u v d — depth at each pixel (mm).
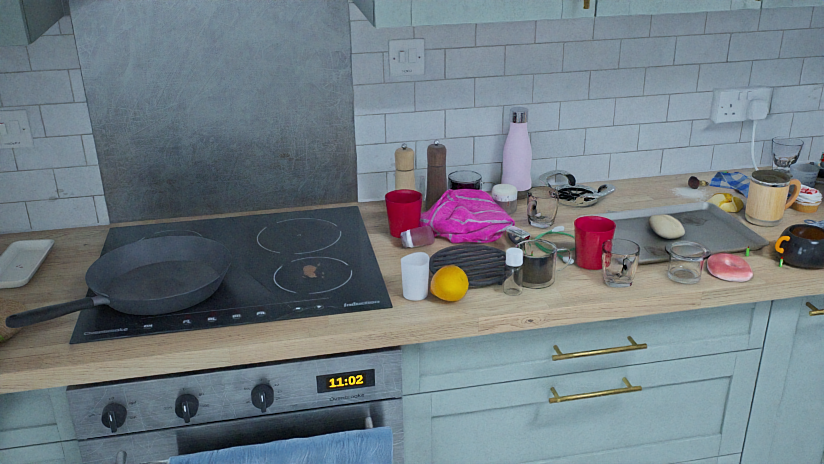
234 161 1919
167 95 1824
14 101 1763
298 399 1498
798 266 1670
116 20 1737
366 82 1905
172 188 1915
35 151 1816
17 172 1827
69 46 1739
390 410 1552
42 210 1874
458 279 1528
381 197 2035
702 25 2020
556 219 1915
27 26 1429
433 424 1651
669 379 1721
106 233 1870
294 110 1898
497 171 2071
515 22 1919
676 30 2011
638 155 2136
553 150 2079
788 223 1879
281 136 1917
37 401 1446
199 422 1475
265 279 1644
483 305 1549
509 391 1646
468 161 2043
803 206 1927
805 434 1888
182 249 1718
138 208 1919
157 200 1920
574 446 1755
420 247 1784
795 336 1754
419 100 1950
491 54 1939
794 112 2180
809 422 1874
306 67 1862
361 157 1980
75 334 1460
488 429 1686
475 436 1687
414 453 1662
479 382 1621
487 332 1525
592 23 1959
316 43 1844
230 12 1778
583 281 1632
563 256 1736
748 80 2111
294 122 1910
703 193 2053
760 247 1749
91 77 1775
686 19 2004
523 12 1582
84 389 1399
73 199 1878
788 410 1844
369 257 1730
